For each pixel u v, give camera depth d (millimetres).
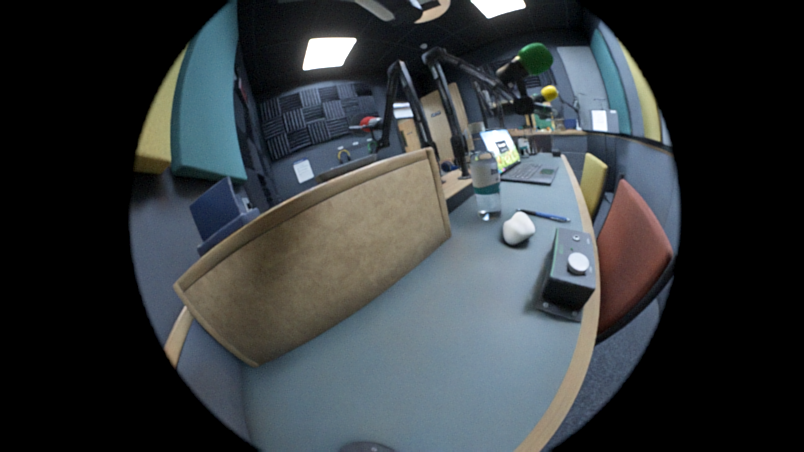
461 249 274
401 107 4182
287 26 378
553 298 110
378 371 114
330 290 178
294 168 1676
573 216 211
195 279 54
